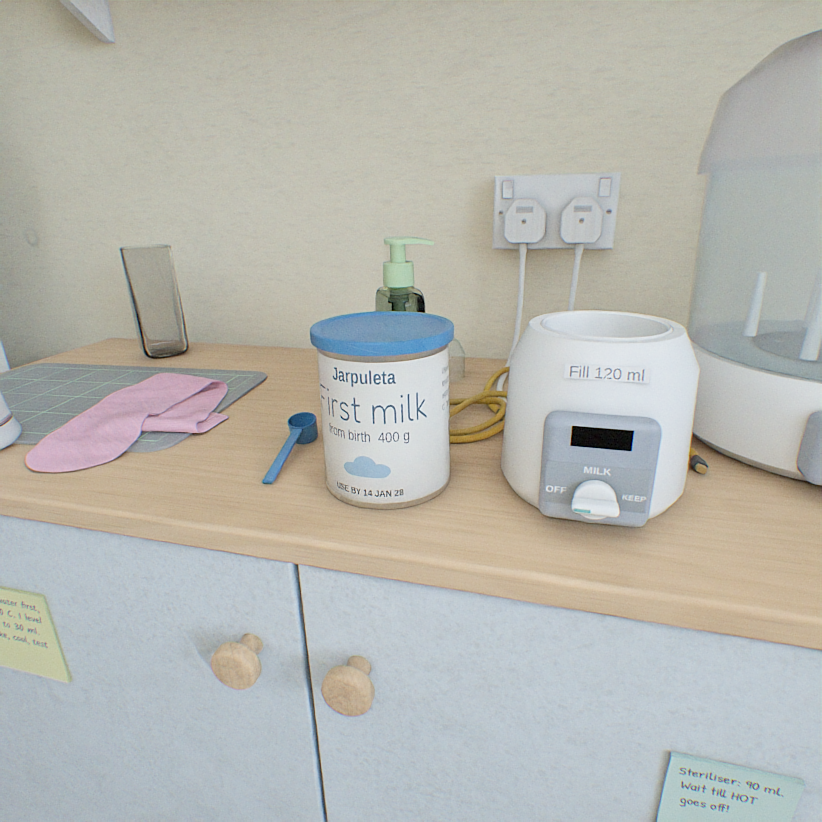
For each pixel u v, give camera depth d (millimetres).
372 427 376
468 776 422
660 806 377
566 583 323
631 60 619
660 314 705
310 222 785
